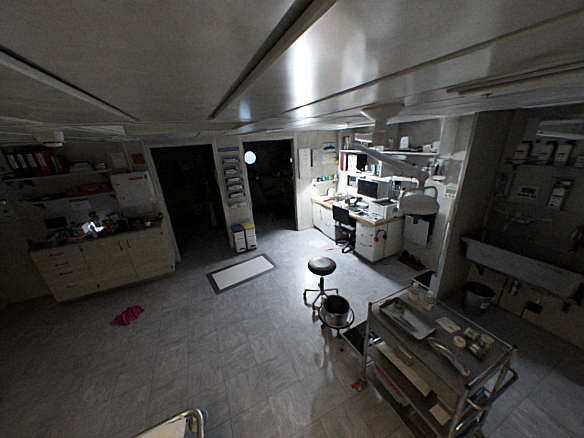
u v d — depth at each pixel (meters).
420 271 3.172
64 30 0.207
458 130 2.493
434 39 0.286
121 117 0.789
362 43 0.284
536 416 1.527
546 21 0.272
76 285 2.863
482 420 1.314
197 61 0.307
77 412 1.735
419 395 1.296
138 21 0.201
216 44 0.258
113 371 2.037
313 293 2.874
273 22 0.218
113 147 3.023
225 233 4.965
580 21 0.263
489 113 1.875
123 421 1.657
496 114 1.924
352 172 3.919
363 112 1.035
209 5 0.184
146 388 1.874
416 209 1.260
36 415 1.733
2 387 1.962
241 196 3.877
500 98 0.997
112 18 0.193
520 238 2.143
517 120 2.039
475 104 1.198
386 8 0.207
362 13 0.213
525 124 1.996
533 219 2.020
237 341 2.257
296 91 0.549
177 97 0.526
